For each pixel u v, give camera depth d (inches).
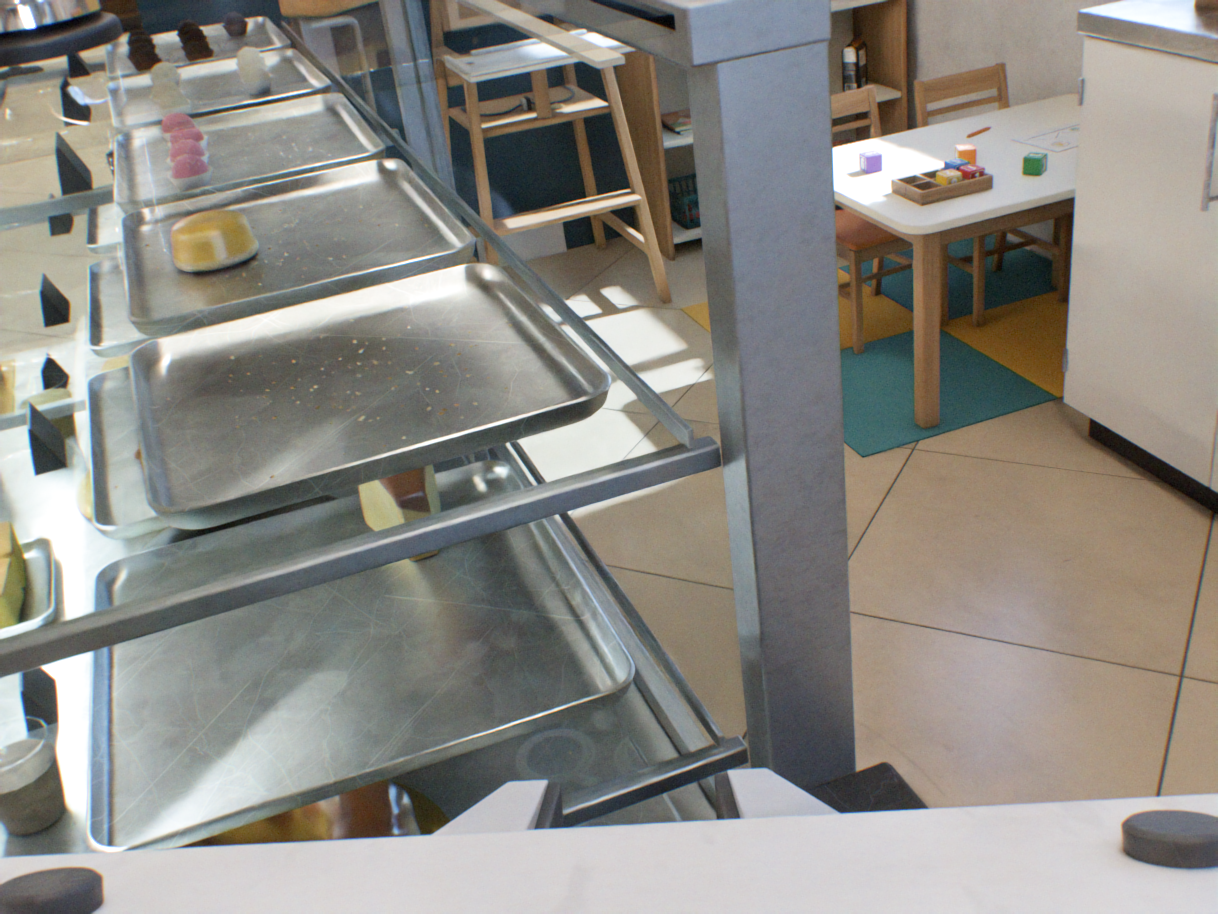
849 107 126.60
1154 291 90.02
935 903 2.65
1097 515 96.12
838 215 126.98
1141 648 82.26
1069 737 75.98
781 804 6.43
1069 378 102.07
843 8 148.30
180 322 30.16
